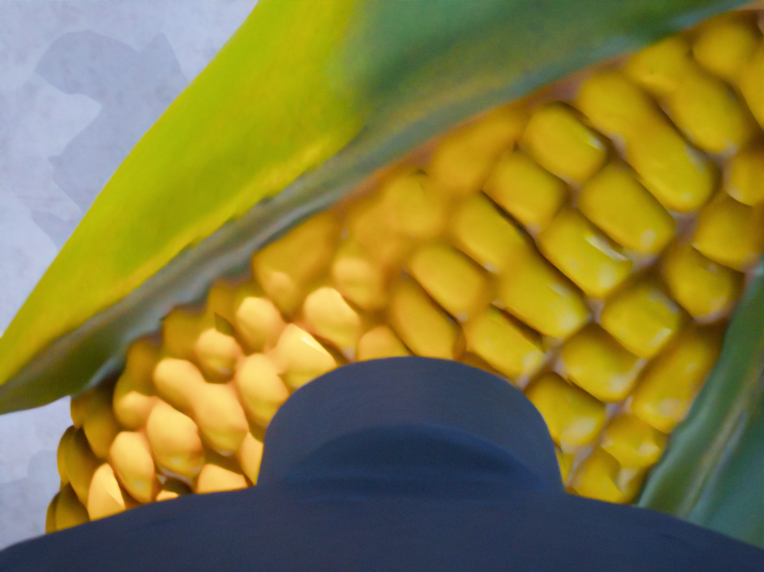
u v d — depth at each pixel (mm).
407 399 64
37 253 307
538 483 62
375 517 58
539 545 57
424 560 55
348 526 58
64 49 304
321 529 58
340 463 62
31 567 59
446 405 64
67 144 305
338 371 69
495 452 62
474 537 57
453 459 62
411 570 54
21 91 305
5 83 306
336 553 56
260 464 68
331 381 68
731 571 59
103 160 304
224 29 299
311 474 62
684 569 58
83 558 59
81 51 303
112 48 303
